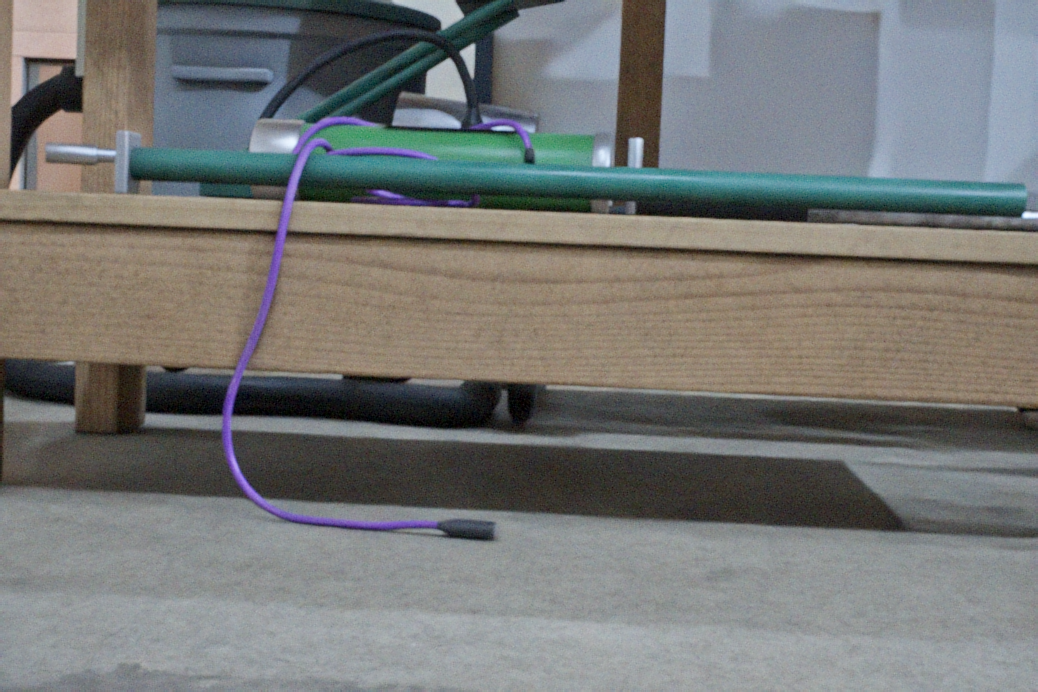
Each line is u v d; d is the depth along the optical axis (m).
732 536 1.077
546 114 1.650
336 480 1.240
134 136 1.082
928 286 1.047
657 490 1.259
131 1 1.424
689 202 1.063
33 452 1.317
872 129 1.635
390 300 1.065
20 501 1.092
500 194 1.069
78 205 1.066
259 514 1.082
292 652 0.738
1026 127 1.627
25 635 0.748
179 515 1.066
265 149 1.163
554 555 0.987
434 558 0.963
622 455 1.452
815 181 1.054
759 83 1.638
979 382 1.049
